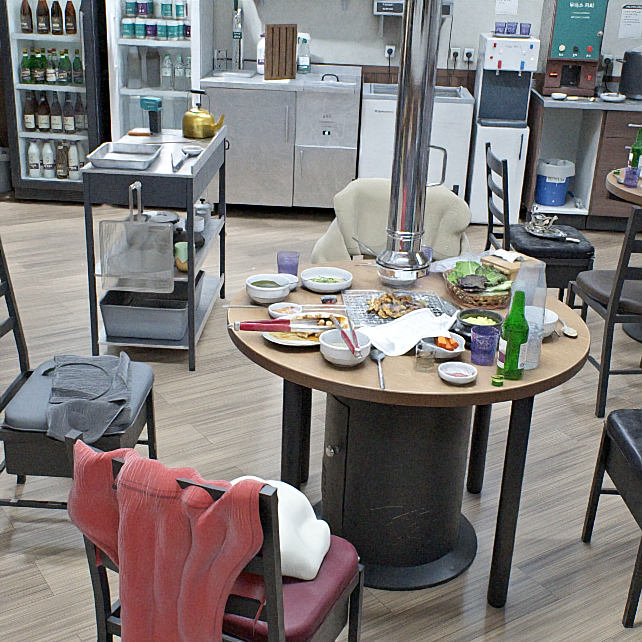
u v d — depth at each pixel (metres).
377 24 6.298
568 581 2.711
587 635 2.499
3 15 5.843
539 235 4.363
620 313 3.642
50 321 4.386
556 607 2.600
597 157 5.986
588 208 6.110
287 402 2.385
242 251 5.516
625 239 3.438
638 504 2.524
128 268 3.727
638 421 2.659
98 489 1.652
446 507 2.668
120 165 3.654
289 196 6.094
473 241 5.905
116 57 5.906
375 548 2.666
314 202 6.121
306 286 2.754
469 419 2.645
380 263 2.533
